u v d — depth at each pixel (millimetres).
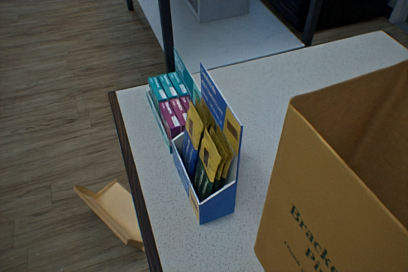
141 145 637
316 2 1861
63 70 2288
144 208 546
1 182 1684
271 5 2871
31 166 1749
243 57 1982
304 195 300
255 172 593
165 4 1549
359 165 428
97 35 2576
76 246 1460
